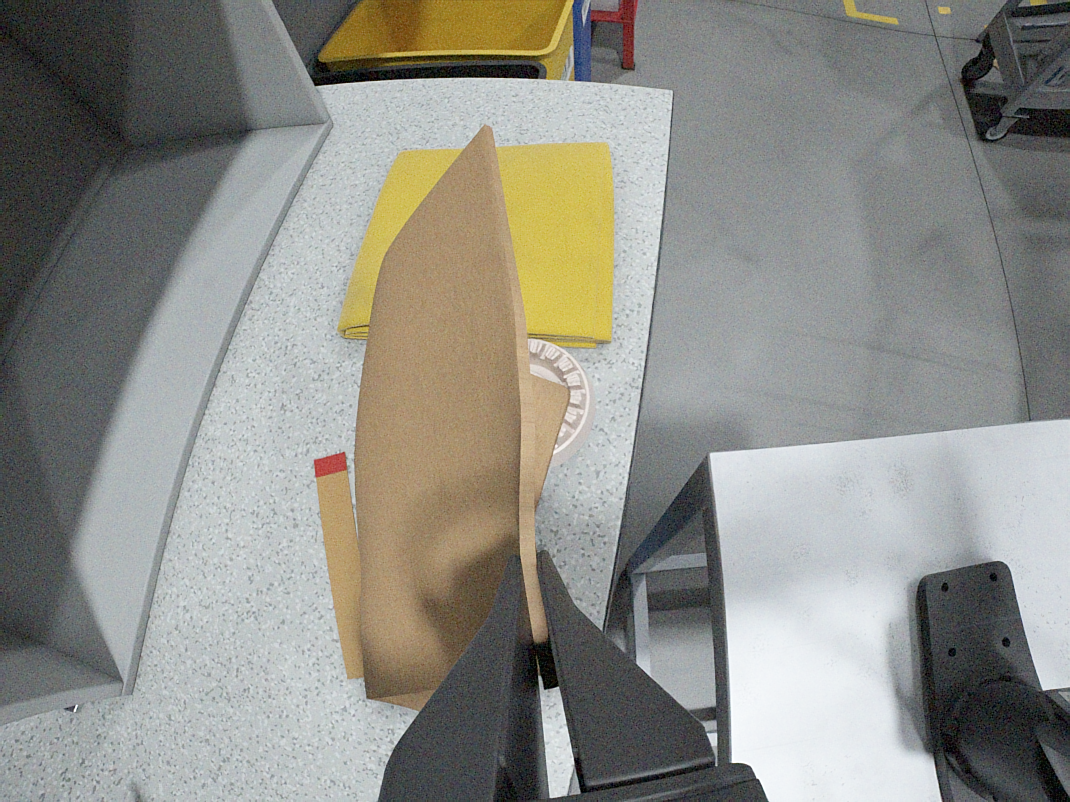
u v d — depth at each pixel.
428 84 0.506
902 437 0.320
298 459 0.380
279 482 0.375
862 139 1.548
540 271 0.386
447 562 0.216
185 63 0.409
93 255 0.474
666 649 1.119
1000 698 0.225
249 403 0.400
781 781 0.259
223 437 0.393
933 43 1.719
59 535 0.367
